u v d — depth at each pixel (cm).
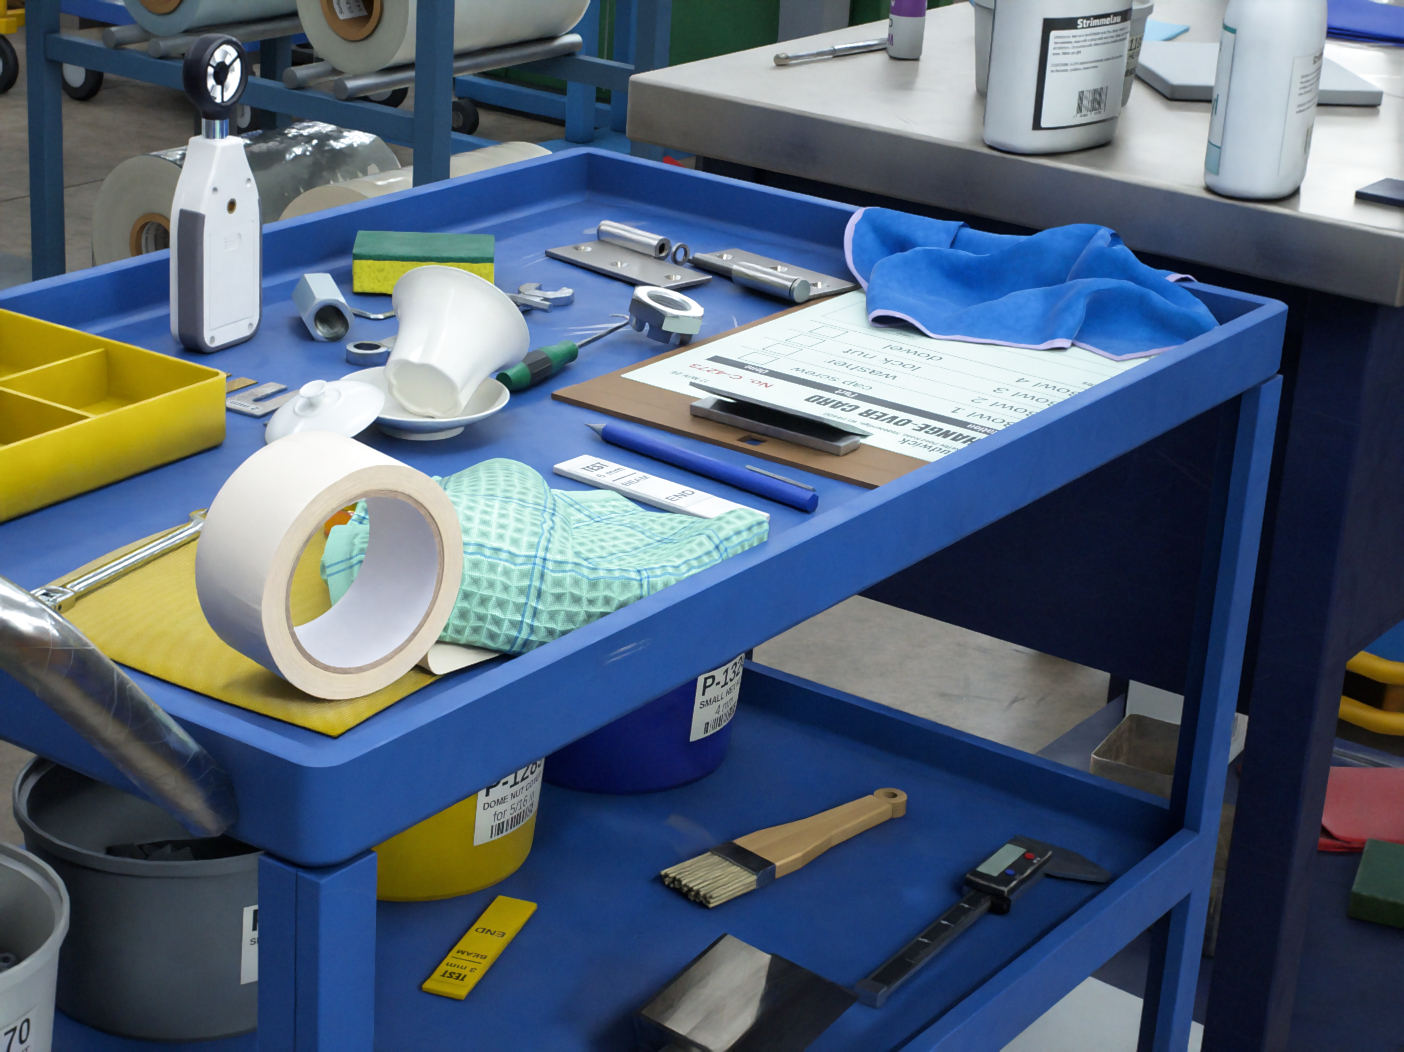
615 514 120.3
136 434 124.6
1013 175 171.8
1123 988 217.2
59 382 130.8
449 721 97.0
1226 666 159.6
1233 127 161.9
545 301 154.9
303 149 364.5
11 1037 126.7
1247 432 154.3
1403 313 172.3
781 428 134.7
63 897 131.3
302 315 146.2
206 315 142.0
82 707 87.4
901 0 196.1
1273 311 152.1
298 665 101.0
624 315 151.4
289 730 101.4
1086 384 146.1
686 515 124.7
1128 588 184.6
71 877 137.3
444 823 153.7
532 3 341.9
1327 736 177.0
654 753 168.9
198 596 102.4
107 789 149.7
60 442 120.6
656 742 168.6
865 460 132.7
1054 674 322.7
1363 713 299.8
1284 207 162.4
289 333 147.4
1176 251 166.7
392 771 95.0
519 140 563.9
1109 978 218.5
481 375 132.9
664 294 150.5
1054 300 154.6
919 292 157.8
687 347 148.3
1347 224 160.0
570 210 175.7
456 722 97.4
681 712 168.5
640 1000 147.0
